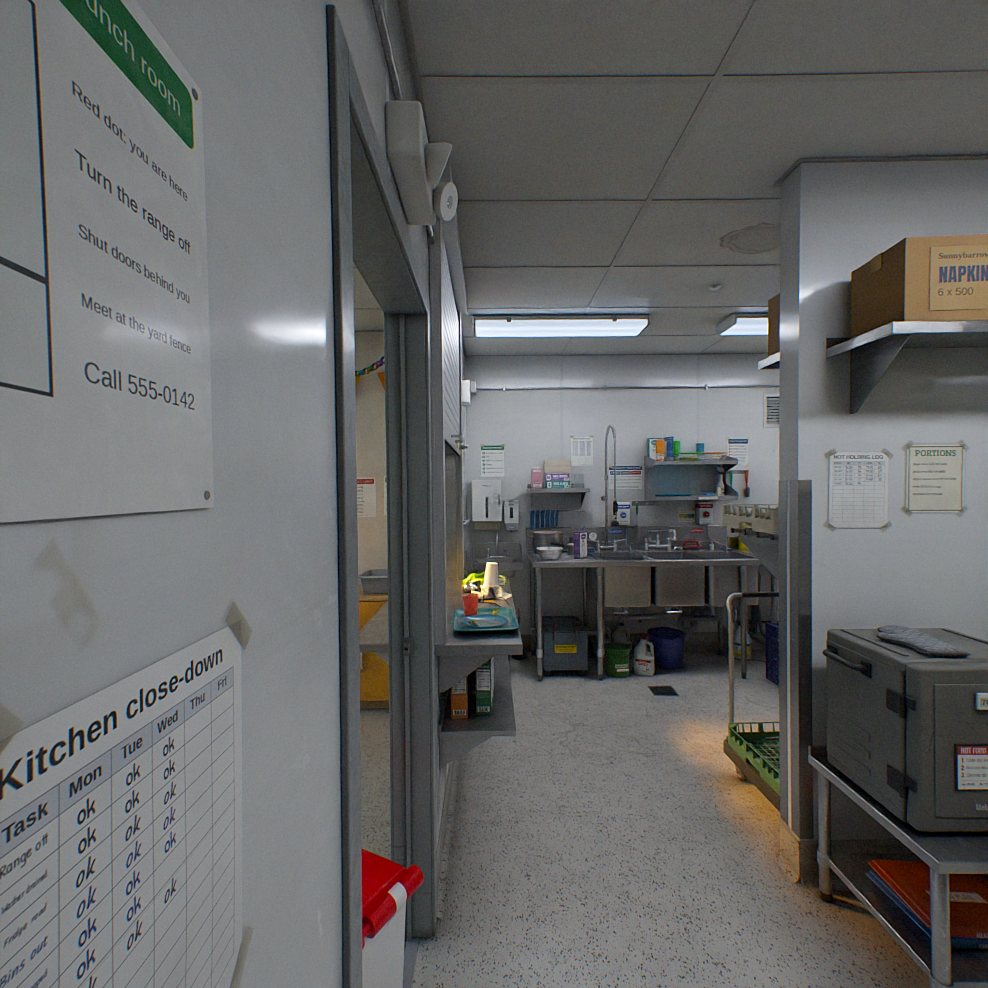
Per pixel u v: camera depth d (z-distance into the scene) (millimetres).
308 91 589
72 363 246
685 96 1522
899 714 1439
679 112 1585
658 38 1327
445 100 1524
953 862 1324
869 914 1754
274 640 476
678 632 4234
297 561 534
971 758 1398
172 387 322
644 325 3409
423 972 1552
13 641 218
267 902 460
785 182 1928
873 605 1871
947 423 1862
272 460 475
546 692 3608
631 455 4474
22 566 222
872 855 1808
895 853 1818
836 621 1870
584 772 2602
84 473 252
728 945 1635
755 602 3862
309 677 566
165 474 314
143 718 295
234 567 403
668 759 2720
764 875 1921
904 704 1430
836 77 1461
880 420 1858
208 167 374
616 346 4194
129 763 284
